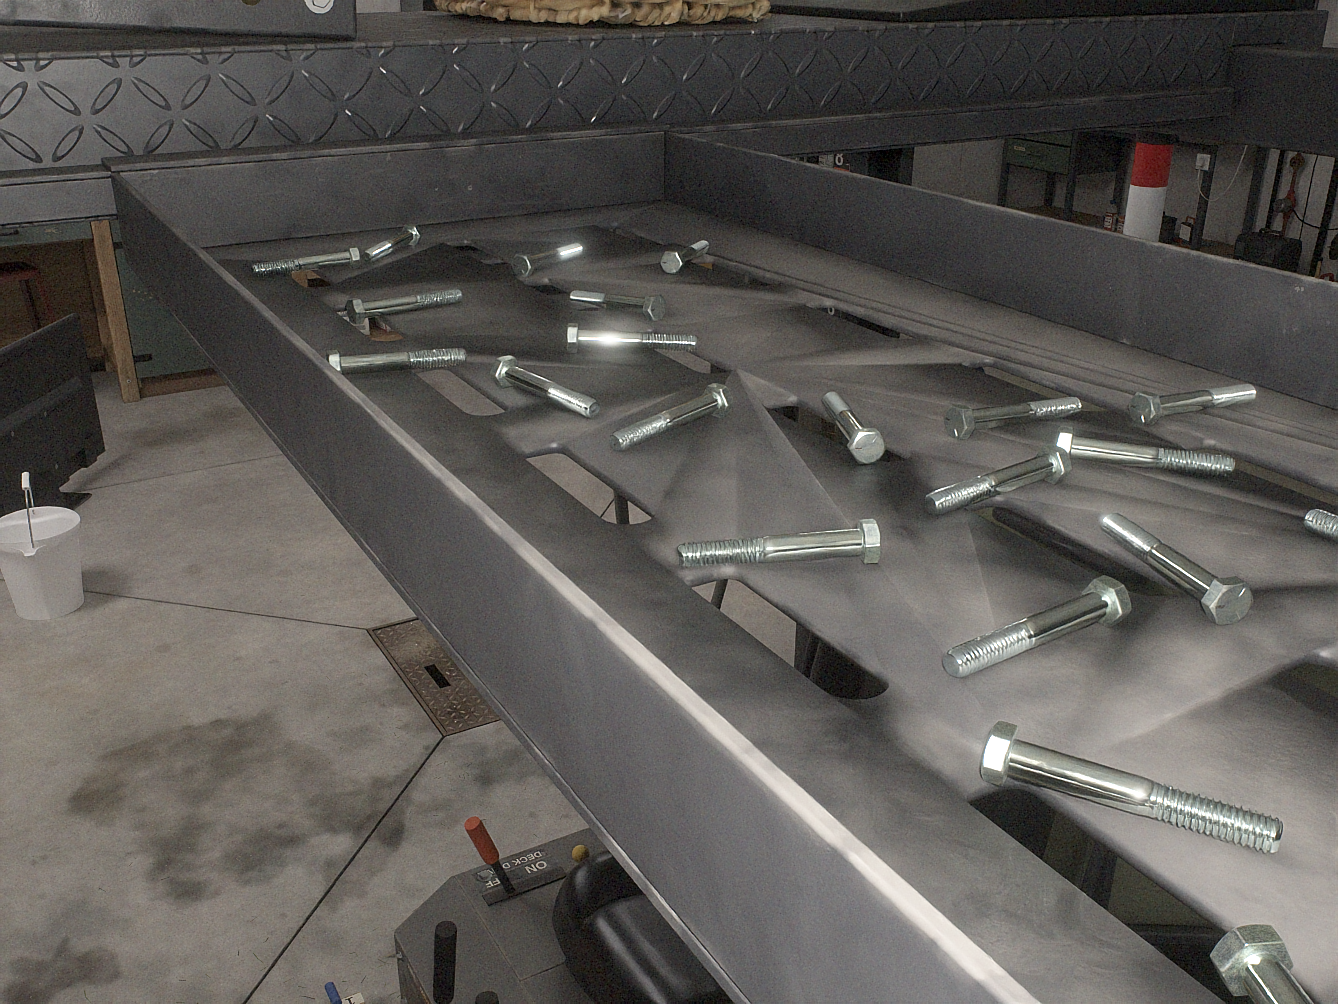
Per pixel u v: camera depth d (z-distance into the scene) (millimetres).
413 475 381
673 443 543
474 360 653
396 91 973
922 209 797
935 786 320
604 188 1040
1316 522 454
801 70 1149
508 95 1019
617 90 1065
